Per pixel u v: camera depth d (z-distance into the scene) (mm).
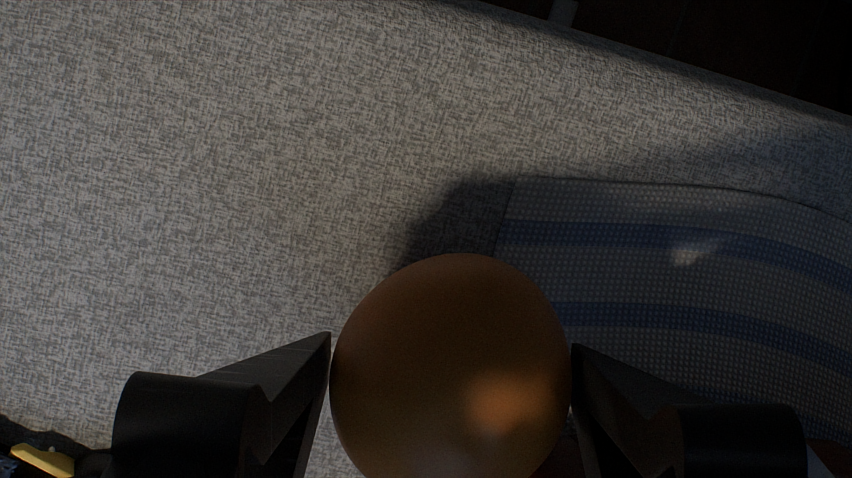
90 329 254
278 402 201
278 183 252
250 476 219
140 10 234
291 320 263
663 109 266
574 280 275
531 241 268
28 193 241
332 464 278
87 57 235
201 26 237
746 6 1217
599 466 224
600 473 223
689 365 290
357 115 251
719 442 176
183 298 256
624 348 284
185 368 262
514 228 266
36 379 255
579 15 1182
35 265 247
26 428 258
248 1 238
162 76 239
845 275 291
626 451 206
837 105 1280
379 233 261
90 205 245
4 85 233
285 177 252
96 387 259
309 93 247
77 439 262
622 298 279
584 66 260
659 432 188
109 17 233
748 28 1226
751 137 273
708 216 276
